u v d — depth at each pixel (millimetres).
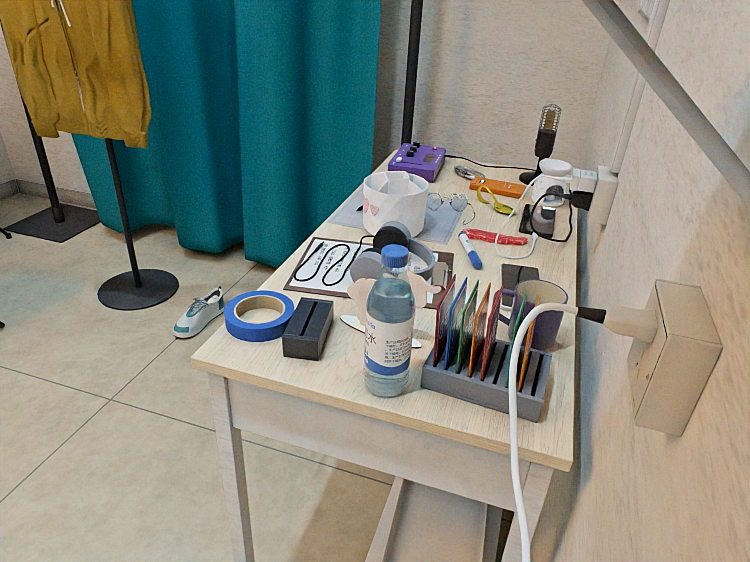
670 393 400
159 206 2694
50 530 1376
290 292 982
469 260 1116
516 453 445
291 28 1920
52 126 1924
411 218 1150
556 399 775
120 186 2088
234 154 2411
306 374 796
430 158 1547
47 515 1410
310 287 993
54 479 1503
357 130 2124
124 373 1879
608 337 784
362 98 2047
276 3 1855
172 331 2056
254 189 2291
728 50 503
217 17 2132
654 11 881
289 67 1980
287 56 1956
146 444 1620
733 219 403
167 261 2545
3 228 2732
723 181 442
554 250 1172
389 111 2235
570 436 716
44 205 3005
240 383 843
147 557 1326
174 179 2367
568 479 871
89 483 1497
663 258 575
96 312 2175
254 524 1413
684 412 404
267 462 1583
